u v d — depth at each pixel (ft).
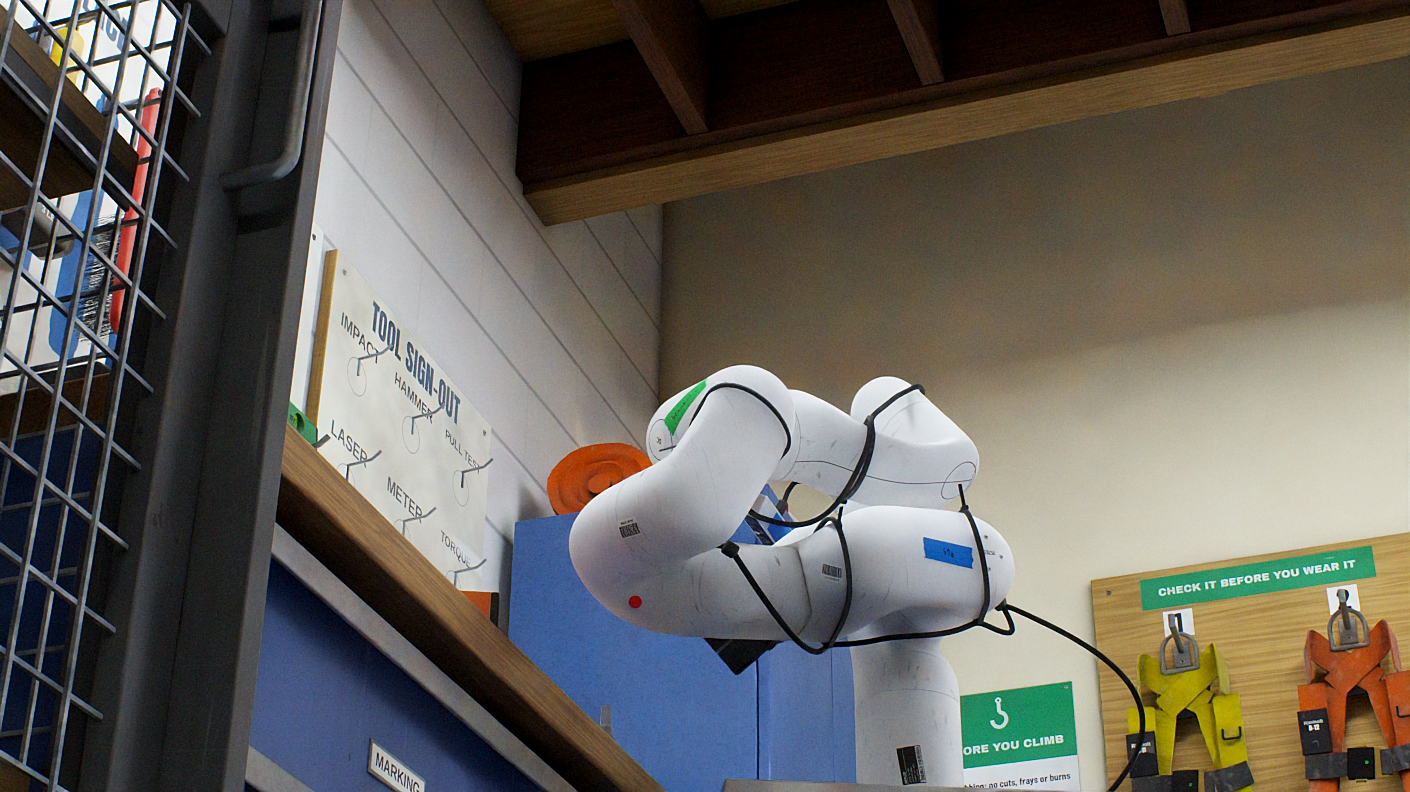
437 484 10.301
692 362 14.053
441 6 11.550
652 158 12.061
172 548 3.844
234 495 3.942
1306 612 11.690
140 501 3.806
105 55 8.033
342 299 9.654
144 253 3.964
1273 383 12.538
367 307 9.890
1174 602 11.990
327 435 8.750
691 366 14.039
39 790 4.009
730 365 13.937
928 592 6.088
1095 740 11.805
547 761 6.052
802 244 14.235
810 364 13.729
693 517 5.710
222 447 4.012
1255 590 11.858
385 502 9.723
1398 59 13.376
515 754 5.652
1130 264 13.291
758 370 6.065
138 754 3.619
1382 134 13.139
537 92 12.454
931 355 13.452
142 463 3.851
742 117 11.822
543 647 10.675
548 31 12.369
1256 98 13.595
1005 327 13.370
